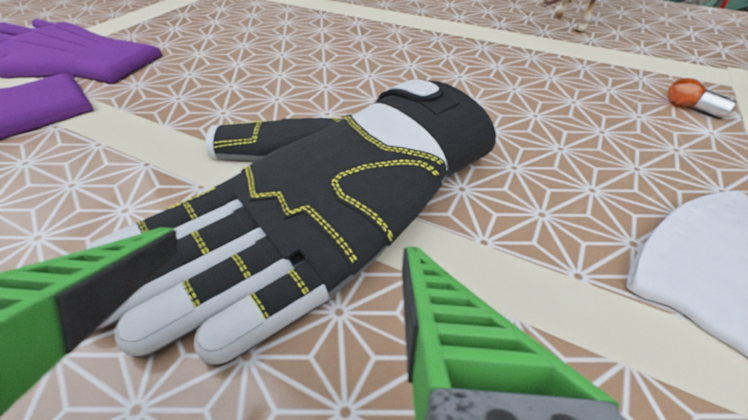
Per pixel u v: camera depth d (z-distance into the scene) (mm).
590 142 288
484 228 226
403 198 203
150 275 111
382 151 221
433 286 98
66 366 168
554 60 388
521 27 451
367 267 206
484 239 220
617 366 169
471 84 351
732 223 216
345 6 498
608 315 187
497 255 212
